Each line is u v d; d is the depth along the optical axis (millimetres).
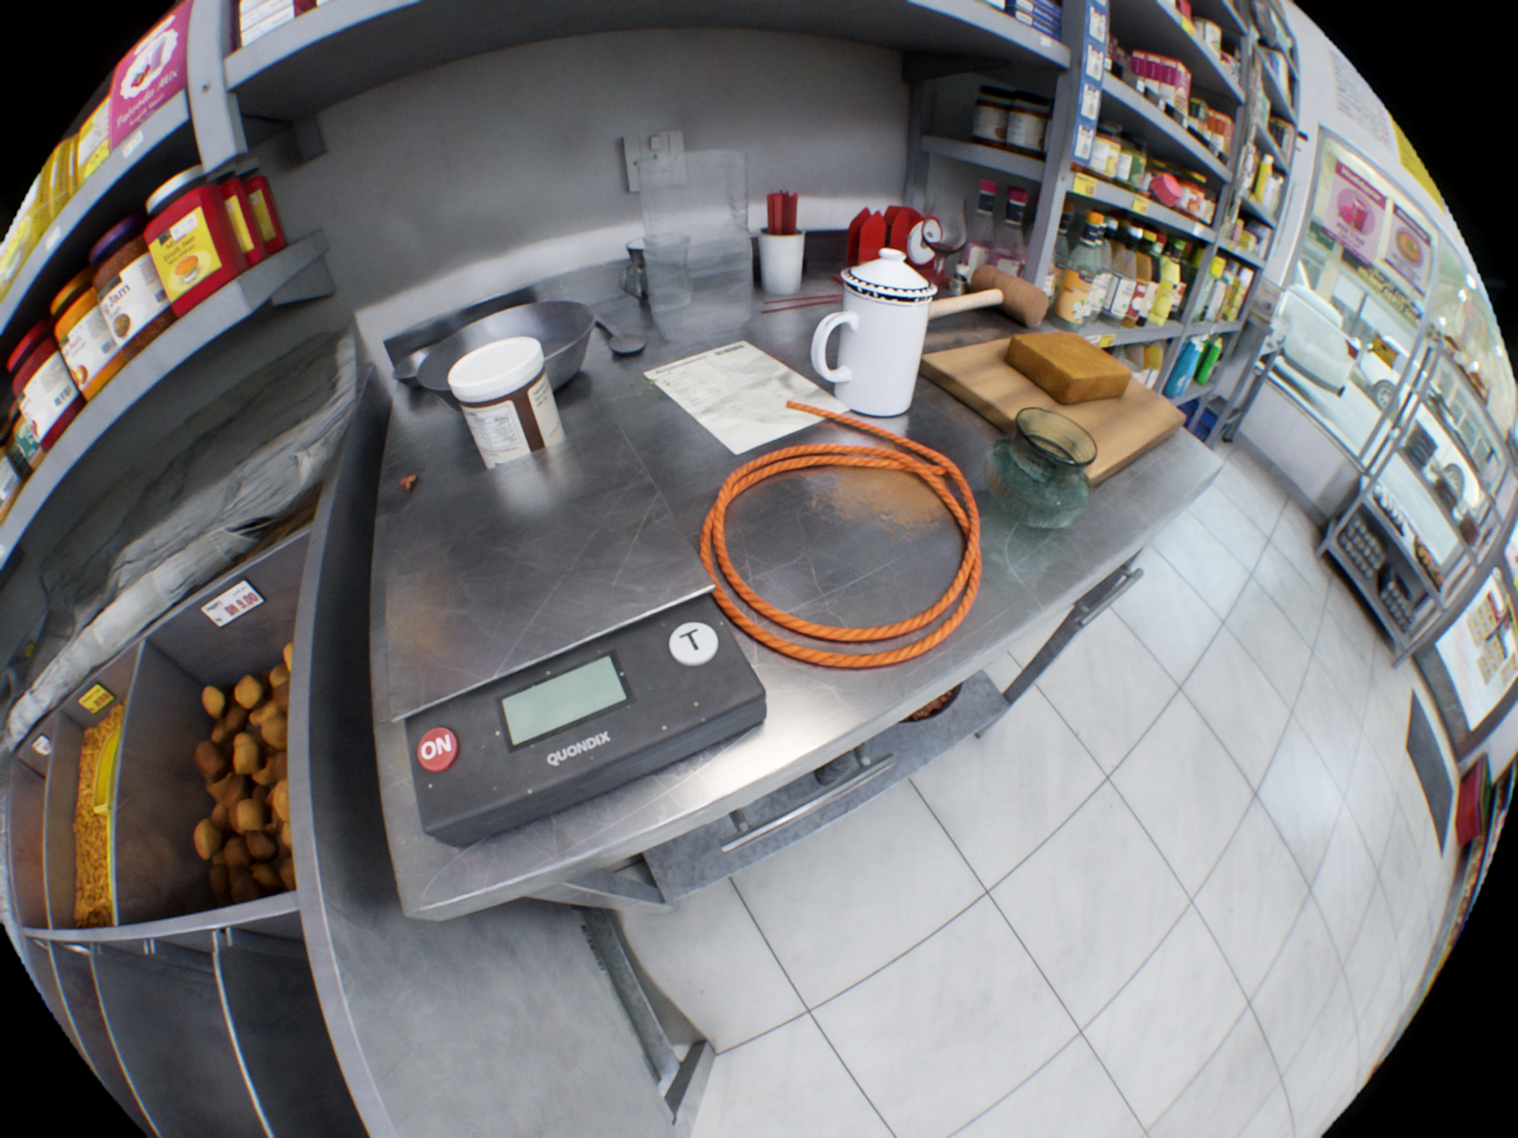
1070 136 389
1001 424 413
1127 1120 401
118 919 101
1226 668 1100
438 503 316
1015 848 904
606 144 486
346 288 455
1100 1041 572
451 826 193
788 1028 716
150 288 156
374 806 250
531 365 320
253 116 163
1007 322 594
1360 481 1097
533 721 224
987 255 683
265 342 429
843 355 407
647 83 435
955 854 916
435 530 299
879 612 300
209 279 188
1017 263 640
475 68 327
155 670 268
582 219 557
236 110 109
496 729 222
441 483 401
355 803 230
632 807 233
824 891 895
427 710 227
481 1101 155
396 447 449
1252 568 1341
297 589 355
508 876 209
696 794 237
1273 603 1228
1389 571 991
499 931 319
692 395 458
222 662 343
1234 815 820
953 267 880
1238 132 406
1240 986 516
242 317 224
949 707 858
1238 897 677
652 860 776
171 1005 116
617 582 265
